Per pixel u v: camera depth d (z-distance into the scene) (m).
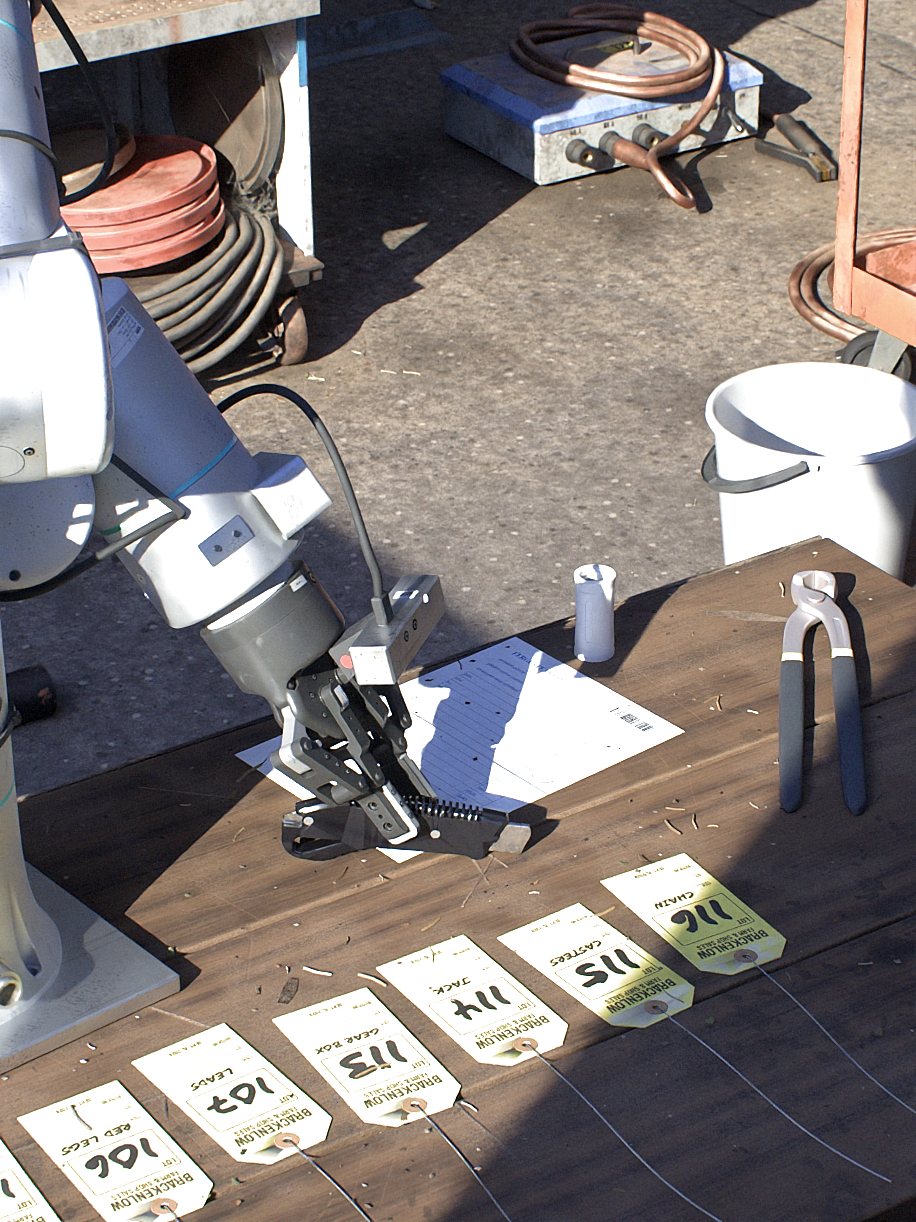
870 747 2.094
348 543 4.174
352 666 1.916
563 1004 1.847
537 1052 1.805
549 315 4.816
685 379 4.613
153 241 4.537
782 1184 1.704
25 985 1.825
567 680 2.171
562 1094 1.773
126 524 1.873
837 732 2.091
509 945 1.897
